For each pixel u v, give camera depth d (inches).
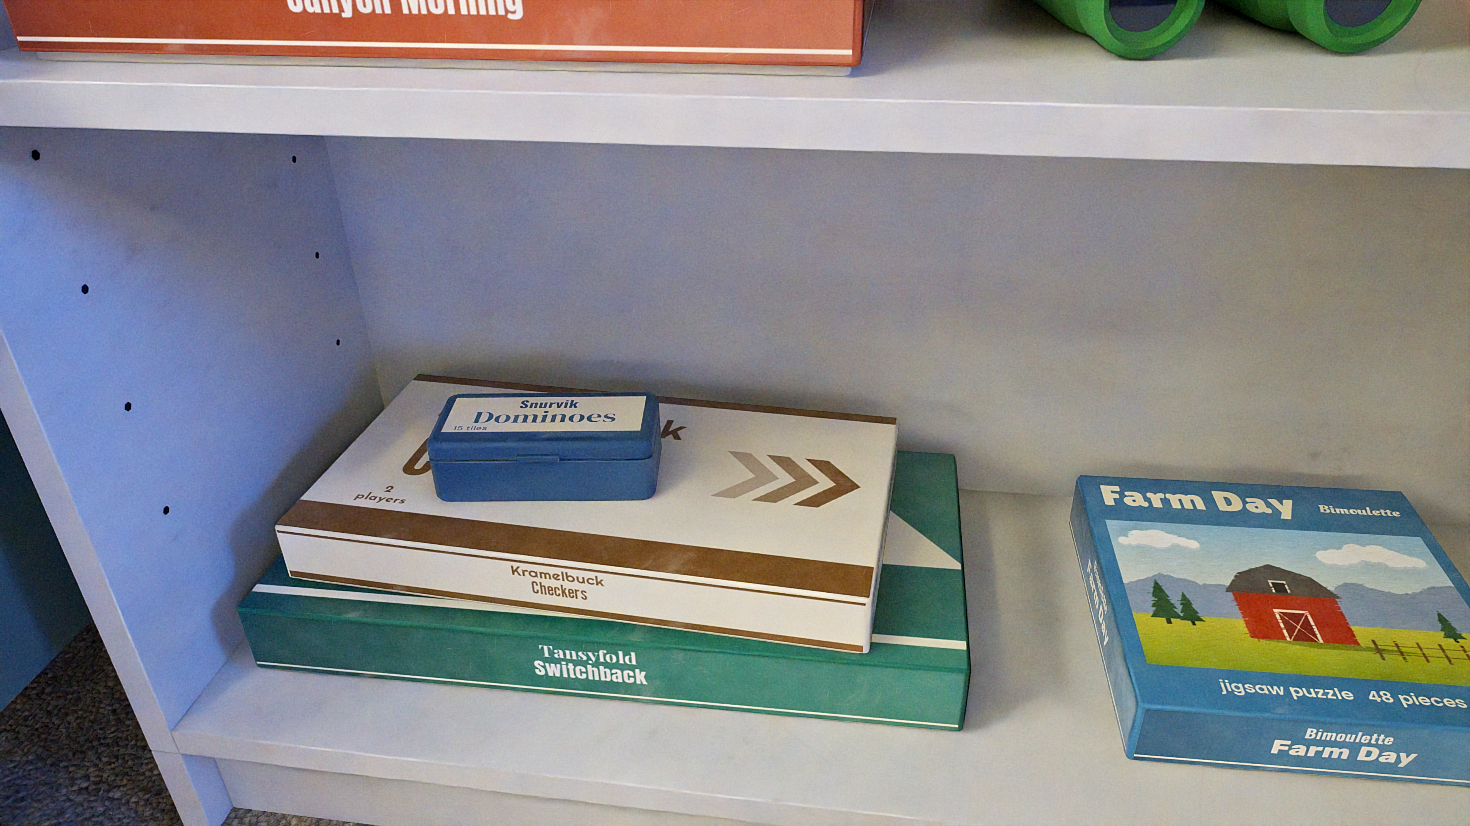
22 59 16.69
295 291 26.28
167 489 22.04
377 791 23.87
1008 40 16.56
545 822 23.51
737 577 21.20
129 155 20.36
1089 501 26.14
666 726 22.48
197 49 15.86
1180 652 21.67
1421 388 26.06
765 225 26.52
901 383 28.22
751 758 21.71
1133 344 26.63
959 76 14.71
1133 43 15.17
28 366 18.29
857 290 27.04
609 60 15.02
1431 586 23.24
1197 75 14.52
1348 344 25.78
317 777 23.95
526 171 26.76
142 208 20.80
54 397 18.90
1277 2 15.83
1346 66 14.79
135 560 21.23
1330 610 22.65
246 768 24.18
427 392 27.79
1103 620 23.61
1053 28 17.25
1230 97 13.54
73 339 19.26
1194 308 25.91
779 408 26.76
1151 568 23.93
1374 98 13.38
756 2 14.29
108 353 20.14
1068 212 25.17
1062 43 16.32
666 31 14.67
